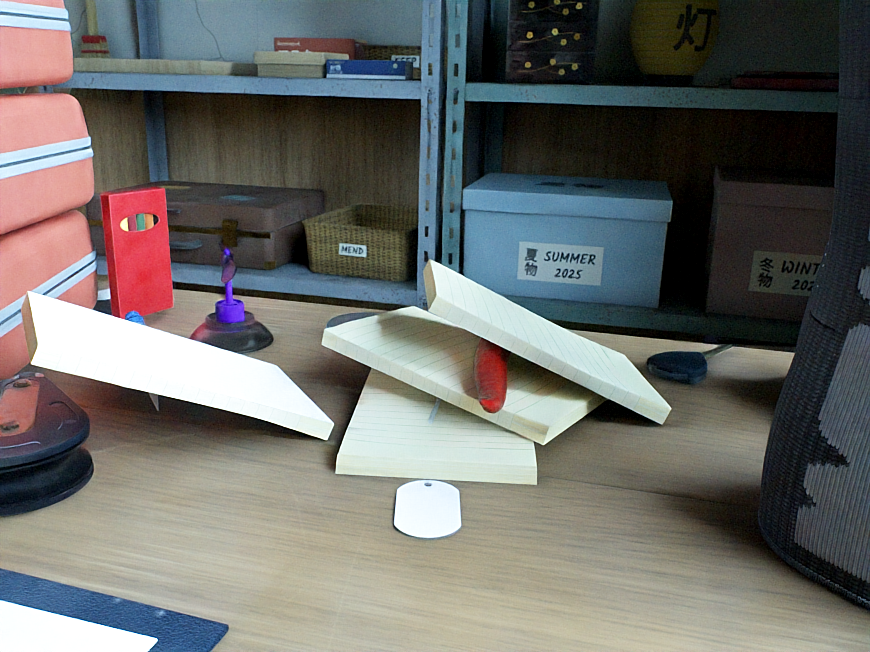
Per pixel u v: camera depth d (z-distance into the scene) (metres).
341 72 1.563
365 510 0.357
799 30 1.641
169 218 1.740
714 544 0.338
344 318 0.616
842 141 0.286
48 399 0.395
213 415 0.452
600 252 1.506
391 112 1.917
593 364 0.473
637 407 0.448
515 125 1.847
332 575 0.310
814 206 1.382
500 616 0.289
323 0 1.888
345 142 1.969
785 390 0.328
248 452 0.409
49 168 0.520
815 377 0.306
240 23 1.959
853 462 0.291
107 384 0.493
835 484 0.298
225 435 0.428
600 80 1.772
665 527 0.350
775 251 1.426
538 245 1.530
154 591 0.298
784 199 1.394
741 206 1.422
